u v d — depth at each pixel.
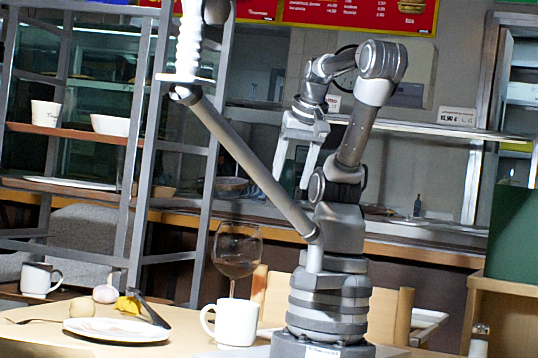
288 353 1.724
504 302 2.434
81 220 4.028
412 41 6.187
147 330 1.952
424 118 6.379
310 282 1.660
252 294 2.361
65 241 4.029
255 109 6.642
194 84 1.393
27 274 2.734
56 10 7.154
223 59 2.898
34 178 2.713
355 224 1.749
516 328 2.424
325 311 1.721
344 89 6.494
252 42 11.690
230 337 1.904
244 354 1.806
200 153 2.849
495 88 6.312
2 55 4.940
